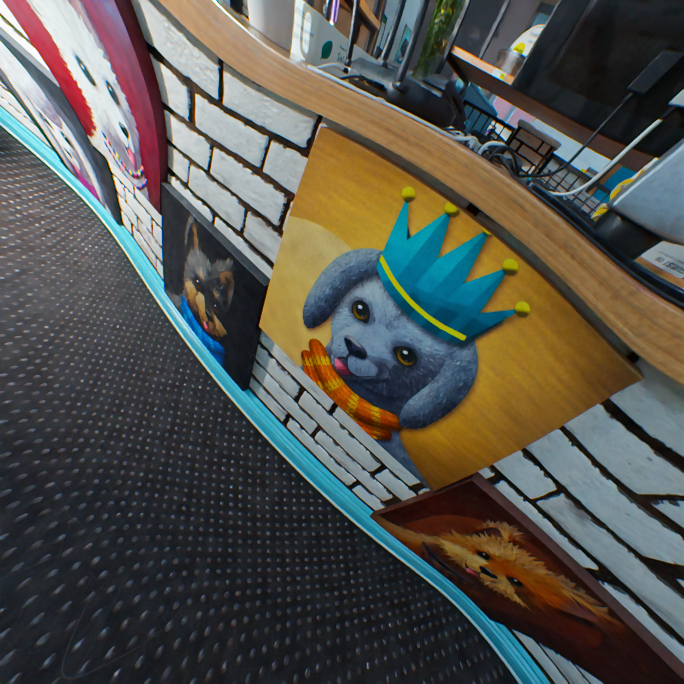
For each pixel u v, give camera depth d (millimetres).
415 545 711
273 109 396
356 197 369
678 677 402
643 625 418
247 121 441
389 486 679
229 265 616
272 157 445
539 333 307
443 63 1306
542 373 323
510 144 1690
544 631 550
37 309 834
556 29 339
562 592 460
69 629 515
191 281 773
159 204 720
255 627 583
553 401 327
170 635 538
